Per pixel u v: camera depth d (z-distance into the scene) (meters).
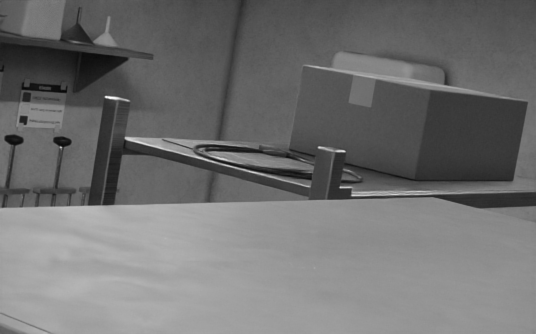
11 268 0.665
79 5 4.329
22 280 0.643
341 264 0.842
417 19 4.576
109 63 4.300
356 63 4.374
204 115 4.998
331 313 0.689
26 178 4.291
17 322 0.562
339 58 4.417
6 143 4.186
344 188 1.700
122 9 4.503
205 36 4.905
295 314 0.672
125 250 0.764
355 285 0.778
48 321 0.573
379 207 1.165
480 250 1.009
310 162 1.994
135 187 4.751
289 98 4.903
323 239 0.931
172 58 4.774
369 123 2.087
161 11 4.672
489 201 2.071
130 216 0.887
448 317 0.731
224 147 2.007
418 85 2.095
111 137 1.896
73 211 0.868
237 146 2.022
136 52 4.222
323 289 0.750
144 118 4.714
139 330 0.584
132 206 0.932
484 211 1.273
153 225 0.867
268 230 0.929
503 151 2.265
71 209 0.875
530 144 4.314
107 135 1.901
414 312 0.729
